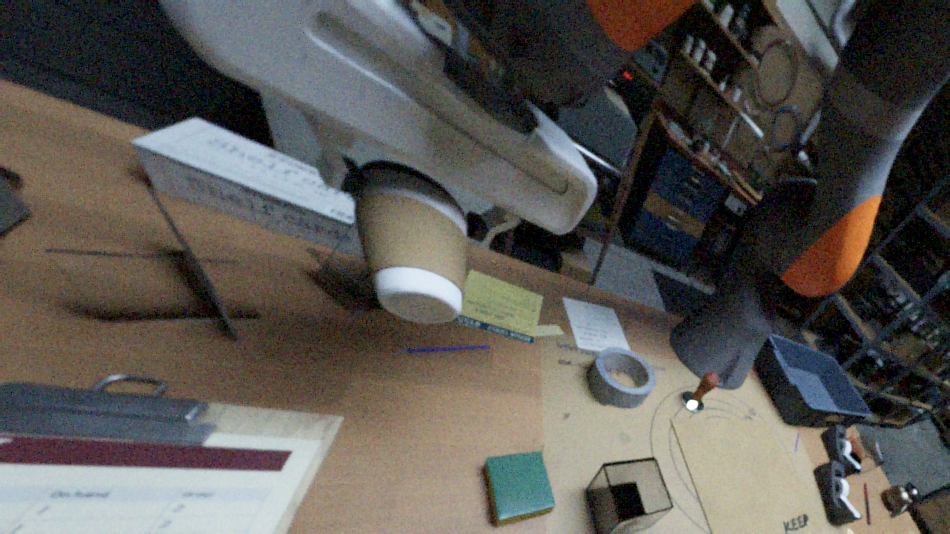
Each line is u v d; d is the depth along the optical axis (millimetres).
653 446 542
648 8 177
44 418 218
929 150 3608
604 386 507
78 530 205
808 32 2452
